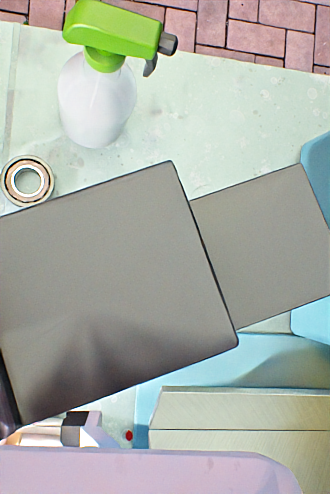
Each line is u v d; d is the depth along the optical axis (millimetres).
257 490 137
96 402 602
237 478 144
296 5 1665
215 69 647
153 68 426
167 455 155
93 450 158
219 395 526
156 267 212
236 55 1615
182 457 154
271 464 150
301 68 1662
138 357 206
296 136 668
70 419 198
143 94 626
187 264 212
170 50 387
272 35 1644
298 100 670
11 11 1474
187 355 207
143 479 142
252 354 633
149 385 604
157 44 381
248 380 631
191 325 209
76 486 138
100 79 452
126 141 620
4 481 139
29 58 599
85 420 198
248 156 653
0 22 593
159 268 212
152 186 217
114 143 617
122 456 154
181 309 210
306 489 547
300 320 623
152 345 207
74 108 502
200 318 209
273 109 662
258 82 659
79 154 607
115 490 137
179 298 210
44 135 599
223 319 209
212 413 551
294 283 310
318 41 1679
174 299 210
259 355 635
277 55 1646
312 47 1673
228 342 208
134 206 215
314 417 581
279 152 662
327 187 584
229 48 1611
